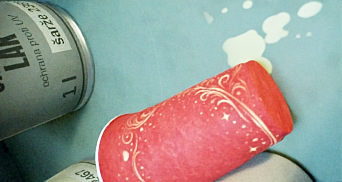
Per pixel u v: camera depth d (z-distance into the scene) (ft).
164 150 0.533
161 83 0.763
